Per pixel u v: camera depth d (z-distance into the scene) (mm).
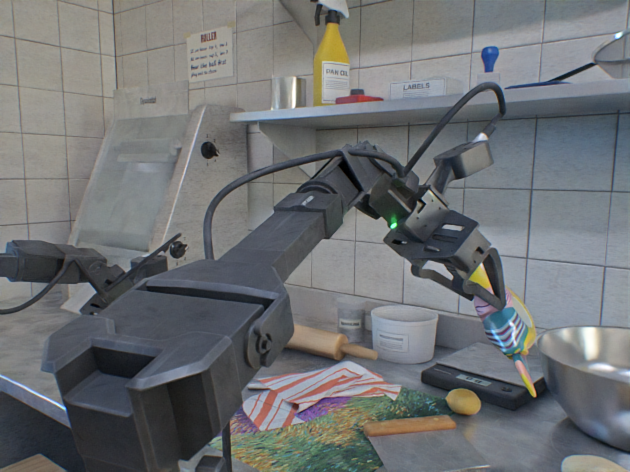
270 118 1320
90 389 273
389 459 819
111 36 2098
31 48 1883
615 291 1135
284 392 1033
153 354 264
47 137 1949
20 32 1853
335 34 1327
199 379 253
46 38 1918
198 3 1806
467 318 1318
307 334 1280
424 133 1358
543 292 1222
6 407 1353
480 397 1032
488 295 574
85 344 278
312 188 467
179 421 270
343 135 1506
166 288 347
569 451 865
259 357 298
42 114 1929
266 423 931
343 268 1552
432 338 1253
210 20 1780
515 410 1007
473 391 1041
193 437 271
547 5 1160
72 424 271
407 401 1030
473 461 824
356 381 1103
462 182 1310
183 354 256
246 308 300
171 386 263
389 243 639
